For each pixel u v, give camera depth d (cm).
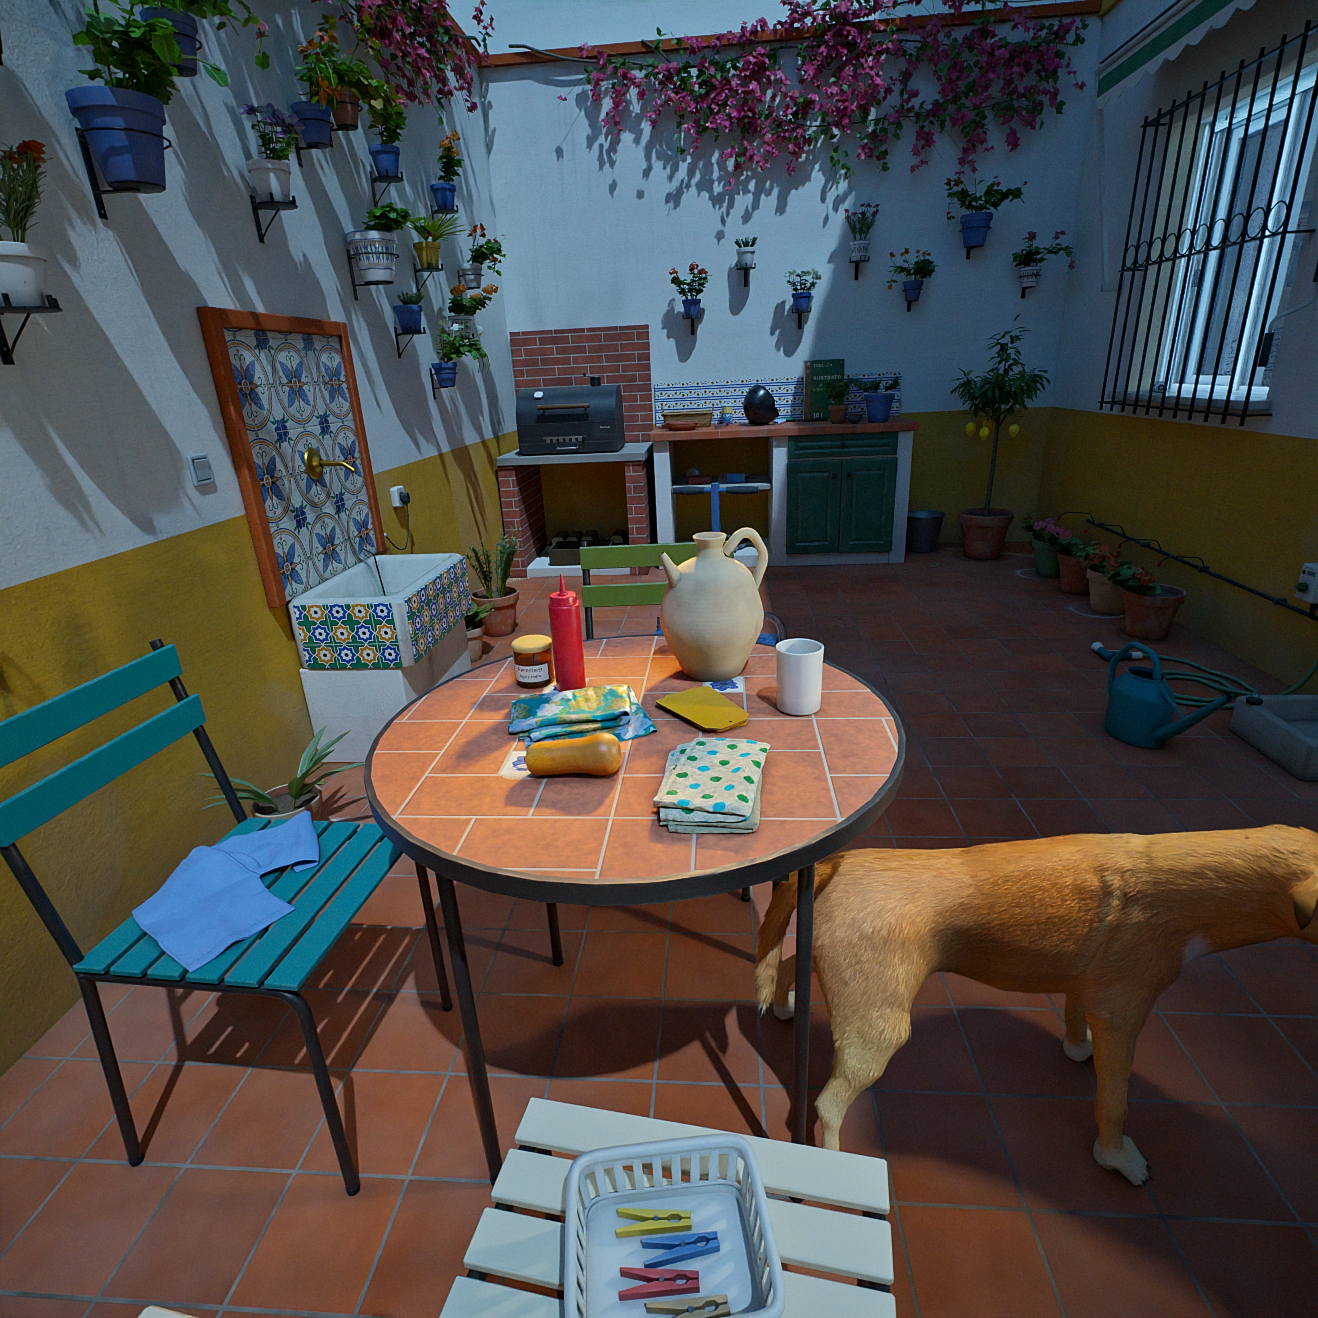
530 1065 146.0
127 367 183.4
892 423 454.3
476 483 440.1
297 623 247.1
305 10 264.8
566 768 102.0
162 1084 145.9
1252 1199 117.1
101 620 174.7
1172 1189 119.1
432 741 116.1
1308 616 274.5
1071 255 464.4
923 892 113.9
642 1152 75.4
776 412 480.6
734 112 440.2
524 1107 137.7
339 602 244.6
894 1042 113.5
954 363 492.2
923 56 427.1
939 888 114.0
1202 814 213.2
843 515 478.2
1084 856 112.3
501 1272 72.3
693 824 90.3
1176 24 309.9
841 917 114.3
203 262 210.8
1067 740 257.1
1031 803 222.4
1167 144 346.2
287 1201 123.8
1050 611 384.6
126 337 183.2
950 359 491.5
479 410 447.3
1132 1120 130.0
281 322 240.9
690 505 539.5
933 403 501.9
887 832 212.2
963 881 114.0
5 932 150.5
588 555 199.1
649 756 108.3
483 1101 117.6
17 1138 136.6
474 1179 125.7
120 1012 163.4
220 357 211.5
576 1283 65.2
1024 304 476.6
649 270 487.1
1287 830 100.6
